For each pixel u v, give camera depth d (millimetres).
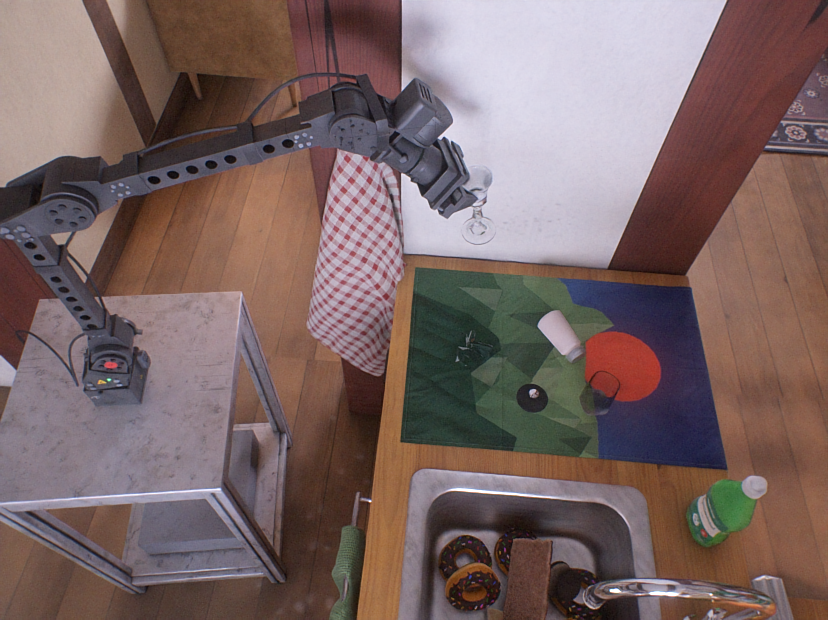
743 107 1084
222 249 2606
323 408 2228
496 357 1315
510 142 1181
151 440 1257
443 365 1306
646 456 1209
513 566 1216
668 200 1272
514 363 1313
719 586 793
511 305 1393
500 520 1268
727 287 2567
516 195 1292
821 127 3106
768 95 1062
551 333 1309
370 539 1113
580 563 1274
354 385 2042
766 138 1133
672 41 996
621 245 1393
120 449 1245
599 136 1155
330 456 2132
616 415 1254
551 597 1222
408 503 1148
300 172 2861
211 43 2773
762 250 2679
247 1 2602
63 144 2148
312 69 1085
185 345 1377
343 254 1370
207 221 2687
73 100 2187
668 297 1417
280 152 869
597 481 1181
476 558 1244
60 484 1205
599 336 1353
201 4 2629
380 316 1537
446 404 1257
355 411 2204
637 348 1341
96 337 1142
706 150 1164
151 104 2752
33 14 1954
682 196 1261
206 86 3169
